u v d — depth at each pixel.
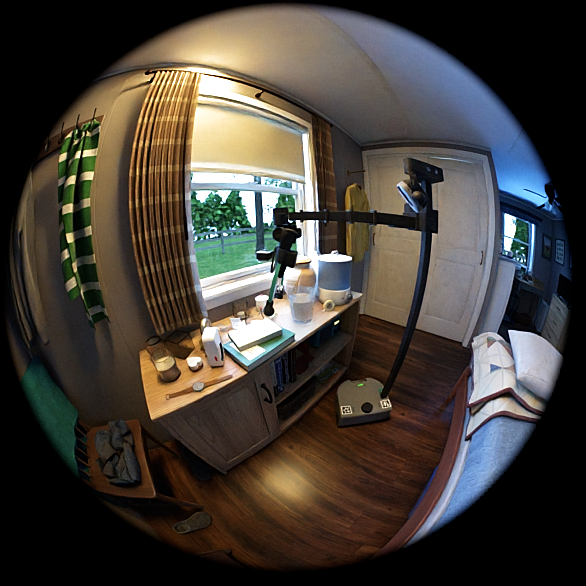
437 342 1.449
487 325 1.051
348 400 0.914
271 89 0.642
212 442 0.479
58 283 0.249
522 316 0.984
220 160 0.667
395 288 1.830
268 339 0.628
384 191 1.588
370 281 2.049
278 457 0.694
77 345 0.327
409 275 1.667
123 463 0.181
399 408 0.892
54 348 0.212
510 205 0.957
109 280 0.443
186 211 0.551
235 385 0.508
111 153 0.289
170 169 0.448
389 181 1.502
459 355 1.160
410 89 0.397
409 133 0.993
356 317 1.132
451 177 0.997
